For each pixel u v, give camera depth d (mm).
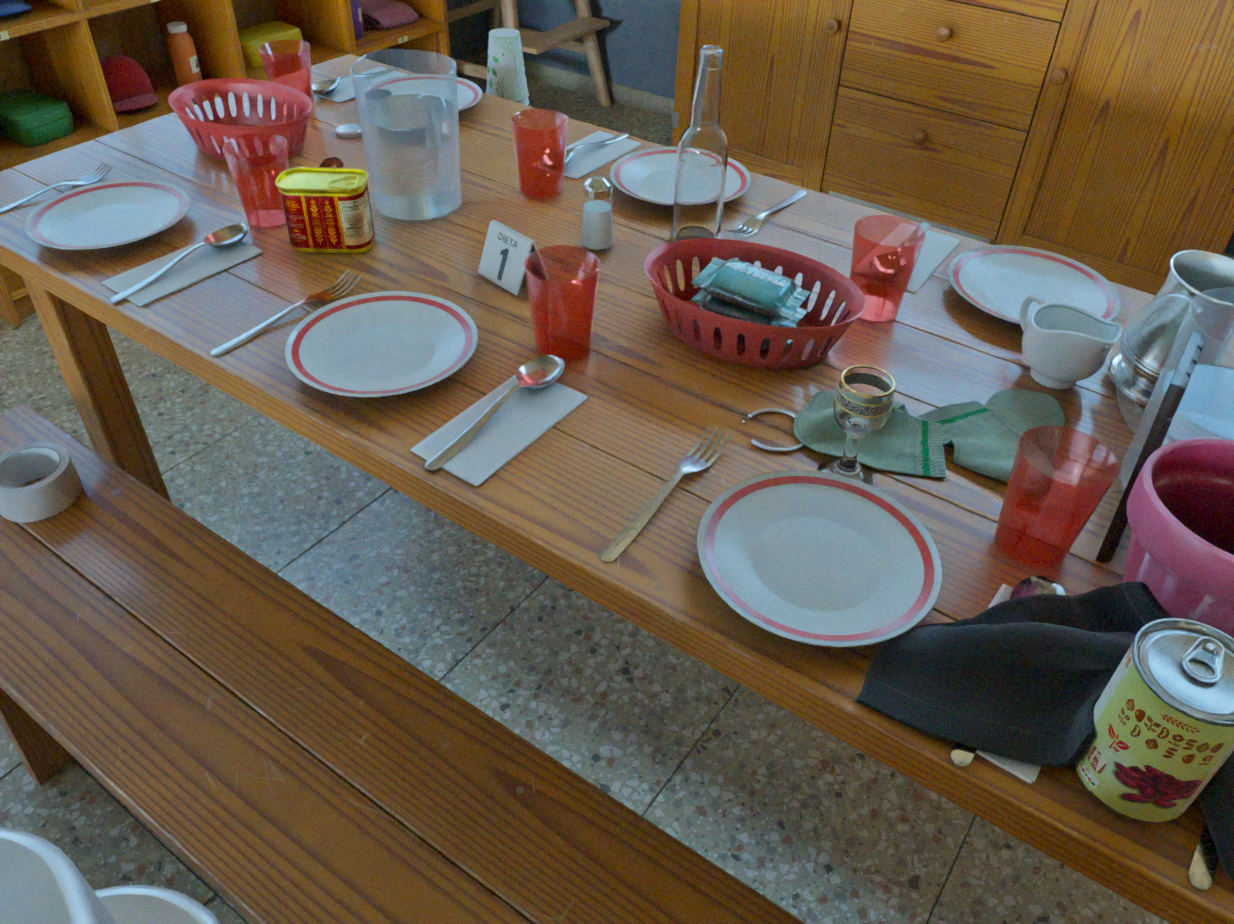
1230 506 702
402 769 926
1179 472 702
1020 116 2352
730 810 1387
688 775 1429
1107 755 578
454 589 1700
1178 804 571
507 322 1013
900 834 1364
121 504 1199
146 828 1340
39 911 305
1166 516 624
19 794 1369
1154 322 892
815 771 1440
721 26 2702
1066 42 2205
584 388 926
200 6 2491
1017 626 642
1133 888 577
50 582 1095
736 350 947
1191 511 715
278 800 896
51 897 309
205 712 968
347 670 1014
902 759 641
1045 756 615
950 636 656
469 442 854
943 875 1318
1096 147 2293
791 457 855
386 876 843
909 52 2428
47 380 2146
